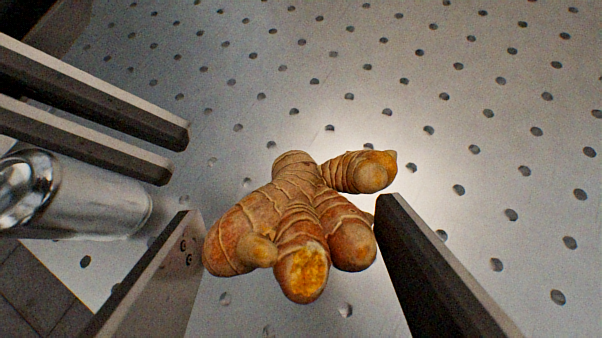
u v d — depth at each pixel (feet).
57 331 2.898
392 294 0.712
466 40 1.036
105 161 0.225
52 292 3.070
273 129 0.954
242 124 0.975
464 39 1.039
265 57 1.097
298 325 0.704
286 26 1.159
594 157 0.810
